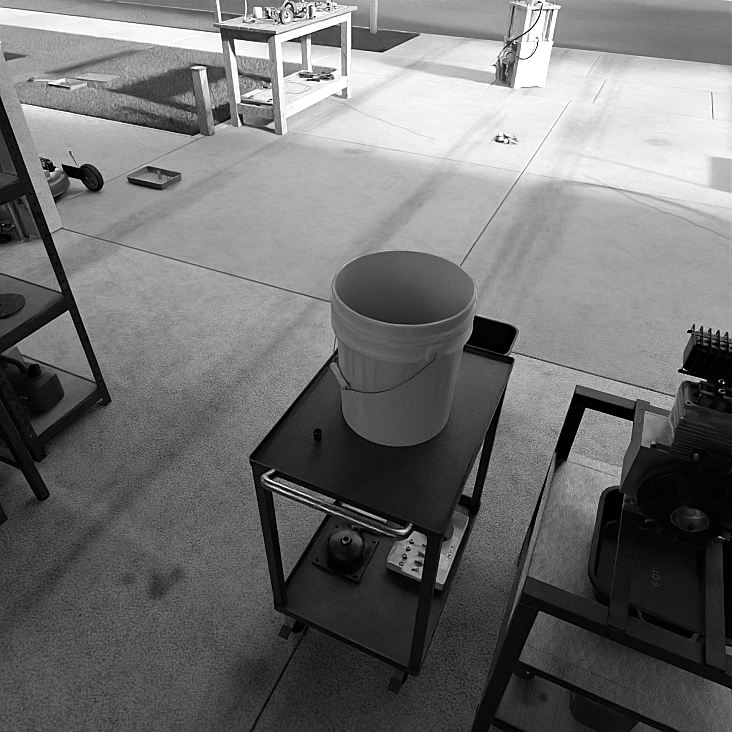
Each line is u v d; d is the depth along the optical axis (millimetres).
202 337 2947
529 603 1091
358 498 1204
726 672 974
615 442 2434
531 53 6718
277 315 3113
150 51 8050
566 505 1542
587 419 2538
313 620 1664
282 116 5337
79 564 1946
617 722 1352
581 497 1564
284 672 1691
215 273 3442
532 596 1075
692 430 1039
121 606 1835
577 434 2466
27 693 1632
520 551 2019
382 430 1291
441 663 1719
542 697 1483
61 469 2261
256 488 1331
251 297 3246
